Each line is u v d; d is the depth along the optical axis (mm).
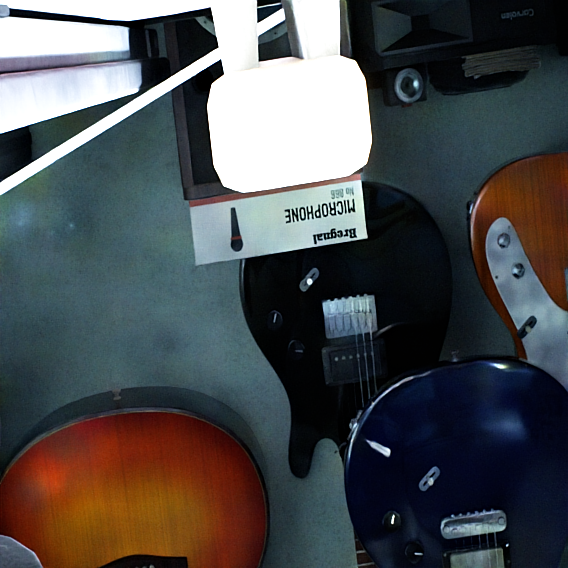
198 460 2378
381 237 2416
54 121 2555
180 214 2568
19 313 2583
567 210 2413
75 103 836
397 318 2430
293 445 2452
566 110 2552
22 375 2592
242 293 2426
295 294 2426
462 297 2580
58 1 663
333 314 2417
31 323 2584
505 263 2419
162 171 2562
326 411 2446
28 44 755
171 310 2582
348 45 2280
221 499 2386
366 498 2294
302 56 369
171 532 2392
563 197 2410
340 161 337
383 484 2288
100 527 2391
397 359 2437
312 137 335
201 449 2375
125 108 1158
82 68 881
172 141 2558
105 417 2368
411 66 2349
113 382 2593
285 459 2604
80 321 2584
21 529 2390
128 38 1185
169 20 1419
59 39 852
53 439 2372
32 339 2587
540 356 2435
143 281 2578
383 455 2284
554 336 2432
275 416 2598
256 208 2303
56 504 2385
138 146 2559
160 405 2373
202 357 2589
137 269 2576
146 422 2370
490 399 2276
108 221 2569
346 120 336
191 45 2282
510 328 2433
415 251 2419
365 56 2326
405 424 2280
